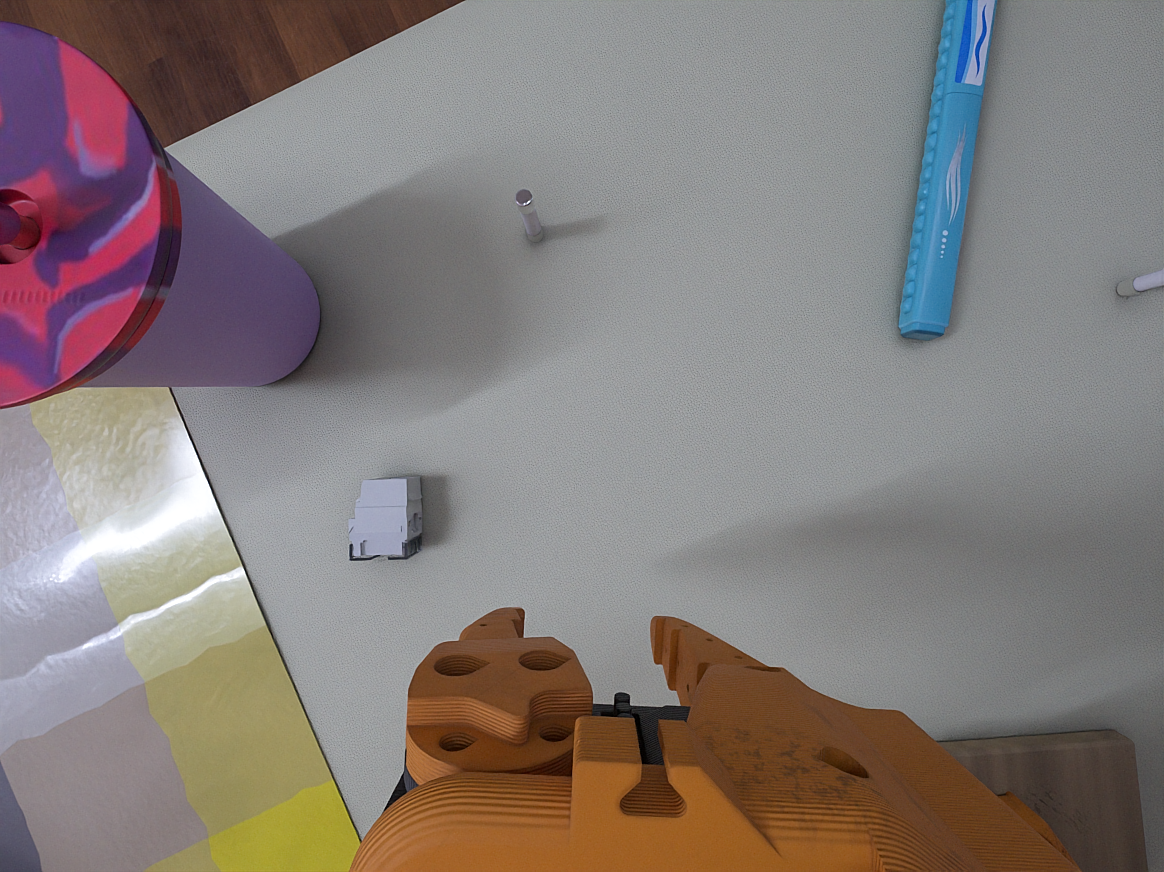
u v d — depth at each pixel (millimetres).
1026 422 202
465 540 209
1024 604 201
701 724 51
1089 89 203
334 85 219
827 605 204
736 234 207
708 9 209
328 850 208
